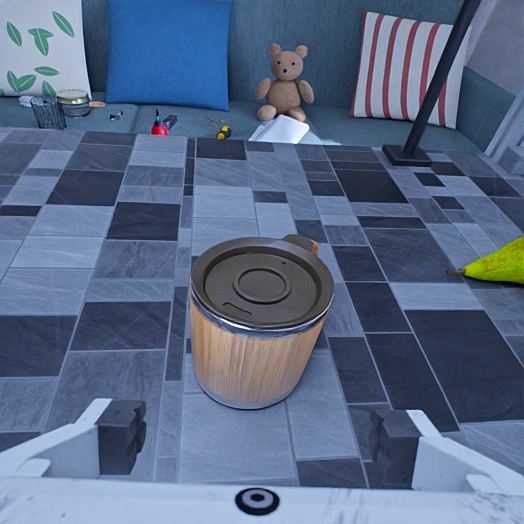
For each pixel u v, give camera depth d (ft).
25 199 1.490
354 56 5.019
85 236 1.361
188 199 1.602
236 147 2.008
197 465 0.835
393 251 1.470
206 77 4.414
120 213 1.482
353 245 1.475
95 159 1.769
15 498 0.236
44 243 1.314
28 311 1.096
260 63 4.968
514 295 1.348
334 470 0.854
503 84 5.243
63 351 1.011
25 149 1.778
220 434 0.889
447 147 4.502
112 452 0.368
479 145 4.816
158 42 4.262
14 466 0.295
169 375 0.987
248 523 0.224
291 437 0.900
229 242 0.850
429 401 1.005
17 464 0.298
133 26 4.234
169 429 0.886
